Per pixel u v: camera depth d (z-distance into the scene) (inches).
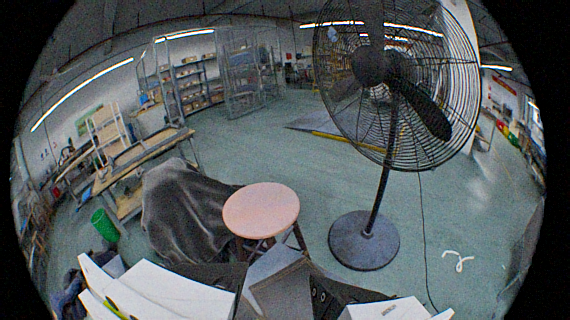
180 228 39.05
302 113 142.50
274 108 164.68
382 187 34.55
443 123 13.60
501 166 50.97
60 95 59.88
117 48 101.23
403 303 2.14
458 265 27.43
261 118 143.03
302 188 67.76
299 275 12.79
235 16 196.48
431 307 22.37
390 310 2.01
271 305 10.82
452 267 28.16
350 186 65.09
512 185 34.27
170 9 99.12
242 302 11.14
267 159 87.98
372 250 40.48
